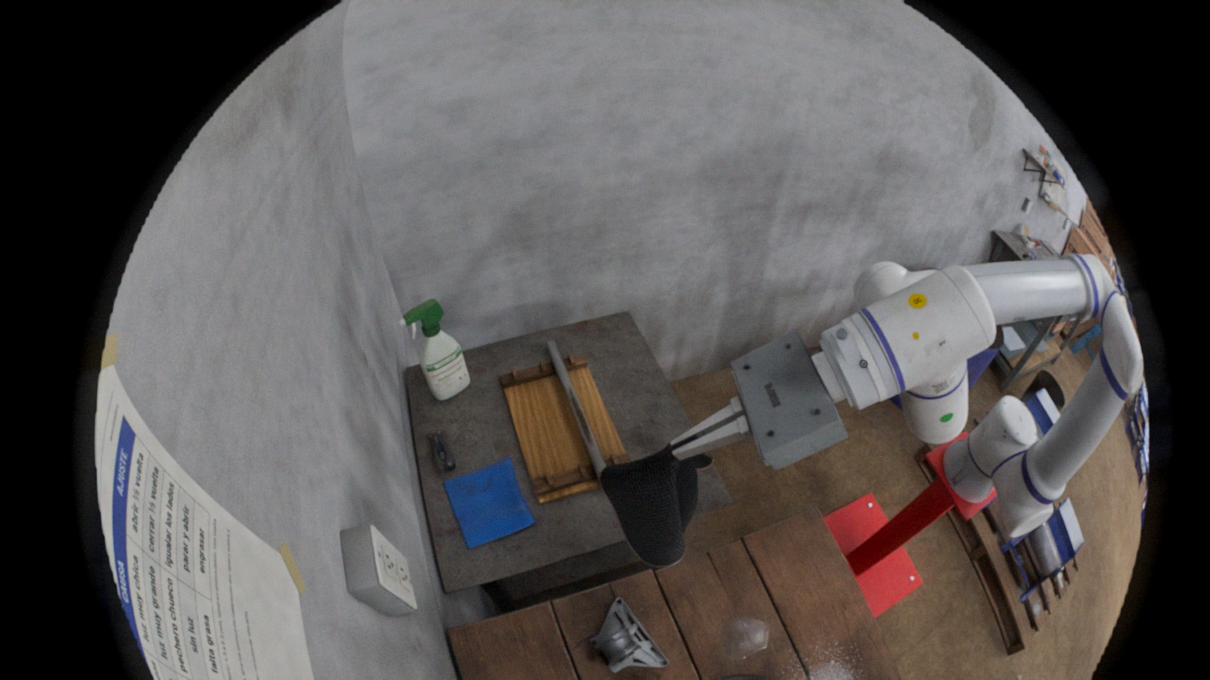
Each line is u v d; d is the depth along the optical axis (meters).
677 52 0.928
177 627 0.135
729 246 1.628
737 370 0.546
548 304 1.577
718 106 1.116
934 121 1.253
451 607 0.931
